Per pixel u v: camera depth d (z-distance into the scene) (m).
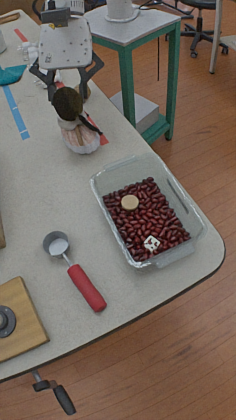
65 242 0.502
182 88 1.823
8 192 0.571
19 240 0.514
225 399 0.915
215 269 0.458
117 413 0.935
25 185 0.576
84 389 0.996
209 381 0.967
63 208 0.540
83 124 0.536
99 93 0.704
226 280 1.173
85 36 0.466
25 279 0.475
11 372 0.394
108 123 0.644
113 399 0.968
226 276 1.182
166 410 0.925
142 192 0.521
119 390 0.986
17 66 0.821
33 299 0.456
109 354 1.065
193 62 1.985
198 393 0.947
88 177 0.571
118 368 1.033
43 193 0.561
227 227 1.297
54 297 0.456
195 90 1.805
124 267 0.473
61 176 0.579
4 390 0.996
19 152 0.624
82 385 1.005
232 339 1.044
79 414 0.940
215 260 0.464
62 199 0.550
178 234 0.464
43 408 0.955
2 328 0.404
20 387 1.005
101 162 0.588
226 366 0.990
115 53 2.117
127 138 0.615
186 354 1.037
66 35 0.461
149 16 0.972
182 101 1.753
